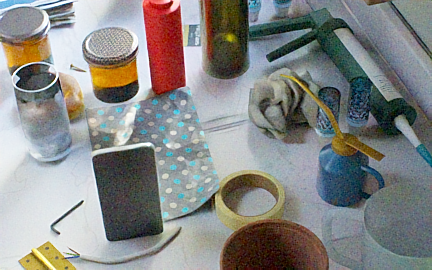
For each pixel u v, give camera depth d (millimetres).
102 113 1330
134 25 1492
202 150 1266
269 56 1388
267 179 1192
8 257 1141
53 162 1263
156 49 1293
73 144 1288
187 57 1425
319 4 1517
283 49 1394
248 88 1365
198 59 1420
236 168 1242
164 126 1307
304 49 1429
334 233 1151
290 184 1216
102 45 1305
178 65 1321
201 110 1332
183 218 1178
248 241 1034
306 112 1278
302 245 1029
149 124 1312
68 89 1341
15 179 1241
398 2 1362
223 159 1255
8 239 1163
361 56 1327
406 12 1342
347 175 1142
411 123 1269
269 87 1275
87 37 1319
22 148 1286
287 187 1212
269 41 1448
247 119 1314
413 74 1312
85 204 1202
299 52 1424
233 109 1331
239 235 1022
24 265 1128
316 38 1413
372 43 1432
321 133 1240
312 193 1203
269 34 1443
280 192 1172
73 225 1176
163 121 1315
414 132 1282
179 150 1269
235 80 1379
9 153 1279
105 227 1130
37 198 1213
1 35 1334
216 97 1352
